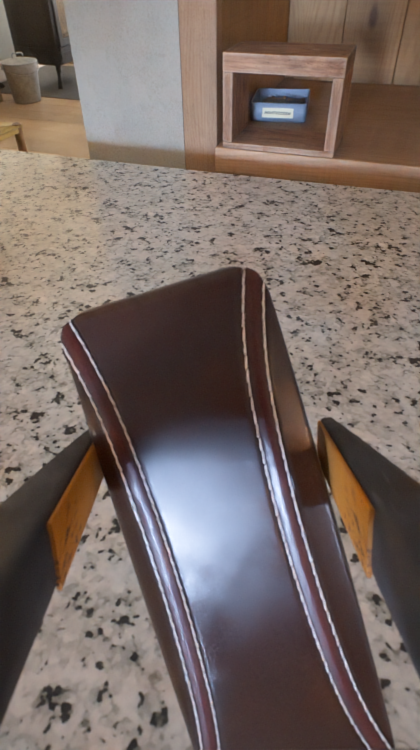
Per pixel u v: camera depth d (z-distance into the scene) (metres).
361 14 0.937
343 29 0.961
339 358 0.392
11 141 3.451
